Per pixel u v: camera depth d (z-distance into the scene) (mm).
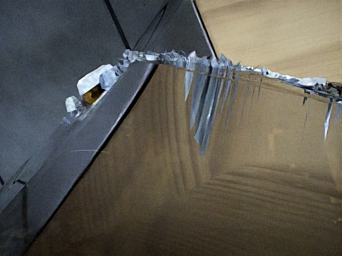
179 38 1210
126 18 1229
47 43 1316
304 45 297
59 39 1301
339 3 283
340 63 295
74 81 1336
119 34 1250
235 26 304
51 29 1297
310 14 289
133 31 1236
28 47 1336
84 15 1257
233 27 304
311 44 295
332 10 285
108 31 1255
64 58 1318
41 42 1319
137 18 1221
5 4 1307
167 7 1018
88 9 1248
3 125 1456
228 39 308
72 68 1323
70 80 1338
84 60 1304
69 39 1293
